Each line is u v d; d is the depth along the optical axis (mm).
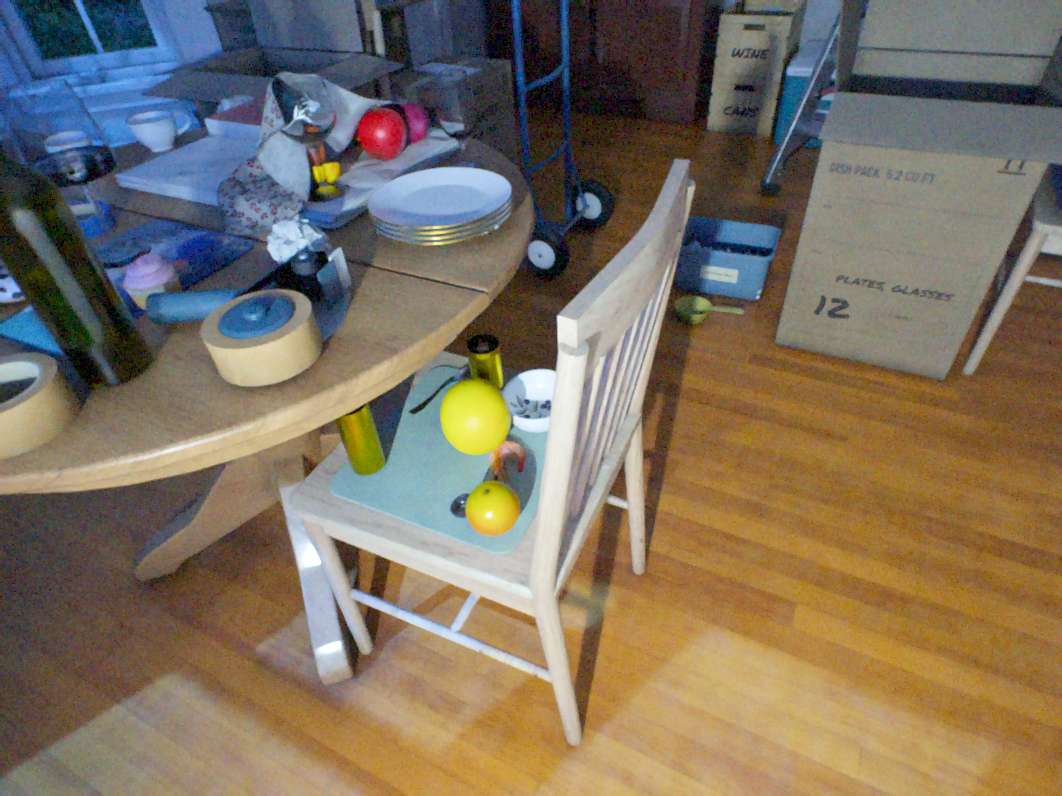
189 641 1274
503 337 2021
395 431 1043
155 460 602
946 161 1432
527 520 888
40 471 587
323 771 1077
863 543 1363
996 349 1840
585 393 631
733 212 2612
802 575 1312
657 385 1800
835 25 2369
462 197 932
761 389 1763
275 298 688
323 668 1156
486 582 836
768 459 1563
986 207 1451
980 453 1540
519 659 993
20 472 586
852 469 1523
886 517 1412
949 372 1774
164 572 1375
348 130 1029
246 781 1071
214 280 845
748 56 3075
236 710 1163
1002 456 1529
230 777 1077
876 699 1117
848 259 1664
